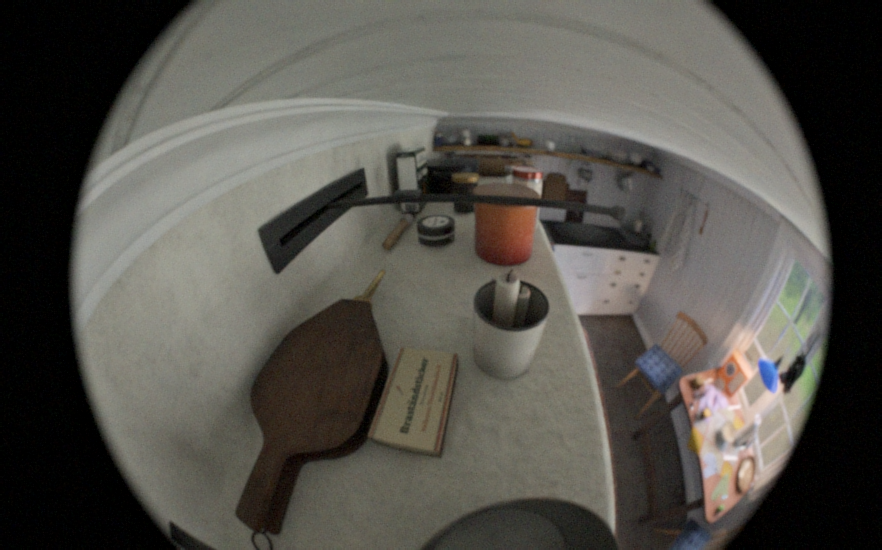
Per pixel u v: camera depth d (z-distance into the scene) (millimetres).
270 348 256
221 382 166
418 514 144
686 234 1473
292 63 80
